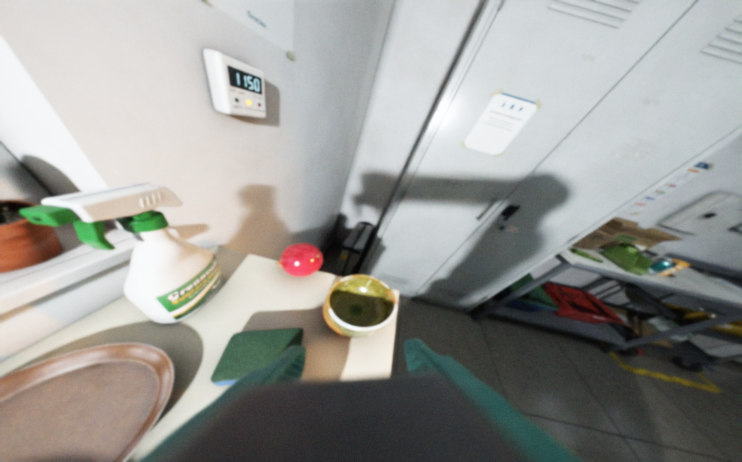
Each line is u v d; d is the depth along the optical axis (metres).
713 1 0.431
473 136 0.670
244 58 0.317
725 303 0.891
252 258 0.426
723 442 1.023
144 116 0.234
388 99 1.020
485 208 0.842
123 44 0.196
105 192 0.166
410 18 0.822
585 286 1.696
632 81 0.530
